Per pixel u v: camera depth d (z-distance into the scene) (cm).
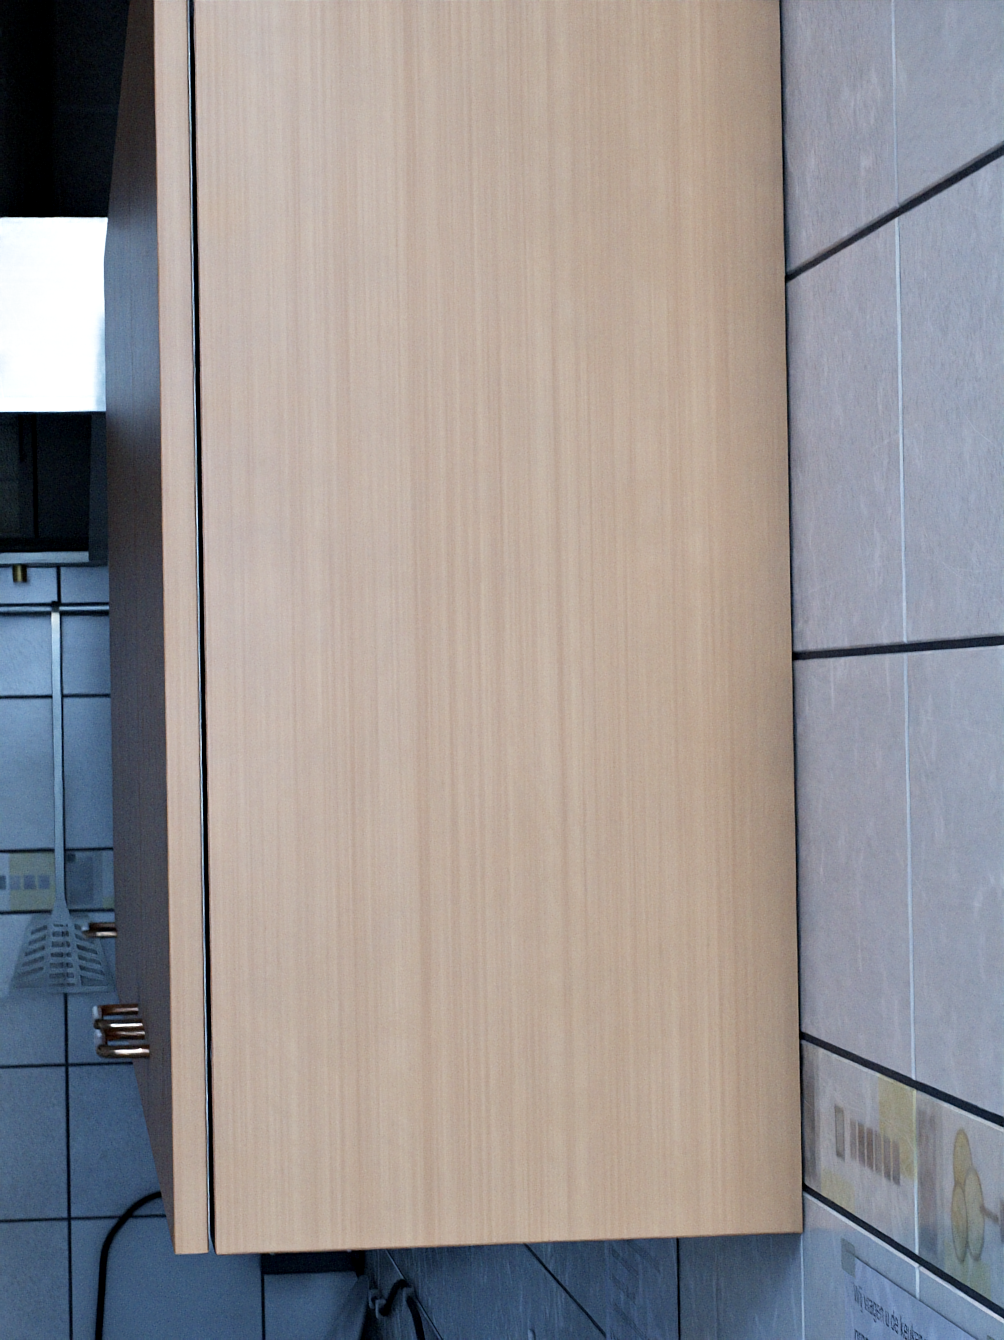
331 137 179.5
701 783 181.5
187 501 178.7
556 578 180.7
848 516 169.2
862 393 165.8
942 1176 153.1
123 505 275.4
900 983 160.2
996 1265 144.6
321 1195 178.7
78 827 451.1
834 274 171.3
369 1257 442.8
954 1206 151.2
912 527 156.6
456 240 180.3
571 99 181.1
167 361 178.7
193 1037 178.3
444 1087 179.5
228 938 178.2
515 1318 299.7
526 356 180.6
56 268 375.2
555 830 180.5
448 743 179.8
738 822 181.7
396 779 179.5
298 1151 178.5
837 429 171.2
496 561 180.3
